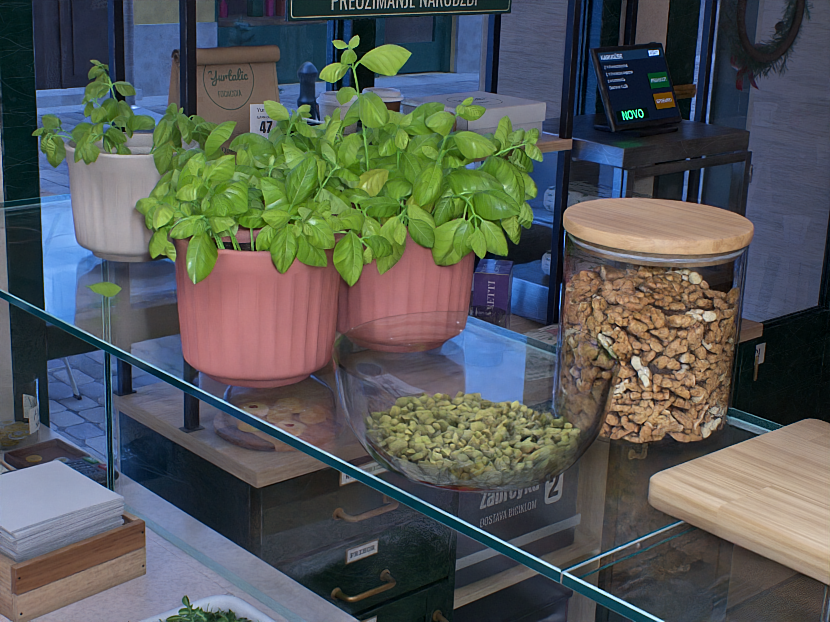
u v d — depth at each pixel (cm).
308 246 113.0
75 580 180.5
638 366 110.0
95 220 157.8
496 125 268.7
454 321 132.7
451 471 97.5
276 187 115.0
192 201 124.2
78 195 158.6
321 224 109.6
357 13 235.3
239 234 129.6
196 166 116.0
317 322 120.8
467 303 134.8
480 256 119.2
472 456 99.5
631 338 109.8
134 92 166.6
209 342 119.6
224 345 119.0
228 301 117.6
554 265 287.7
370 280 129.1
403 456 100.1
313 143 145.4
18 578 173.6
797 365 410.9
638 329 109.0
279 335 119.1
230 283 116.9
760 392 400.1
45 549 178.5
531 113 275.0
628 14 318.3
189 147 165.2
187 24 214.6
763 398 402.0
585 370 112.6
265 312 117.9
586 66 321.5
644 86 291.9
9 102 224.7
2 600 176.7
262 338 118.7
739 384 308.3
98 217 157.7
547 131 288.3
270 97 239.1
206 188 116.7
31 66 225.8
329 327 123.4
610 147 274.8
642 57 293.3
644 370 109.9
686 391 110.6
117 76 233.3
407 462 99.4
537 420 108.4
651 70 294.6
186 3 213.7
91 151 150.9
